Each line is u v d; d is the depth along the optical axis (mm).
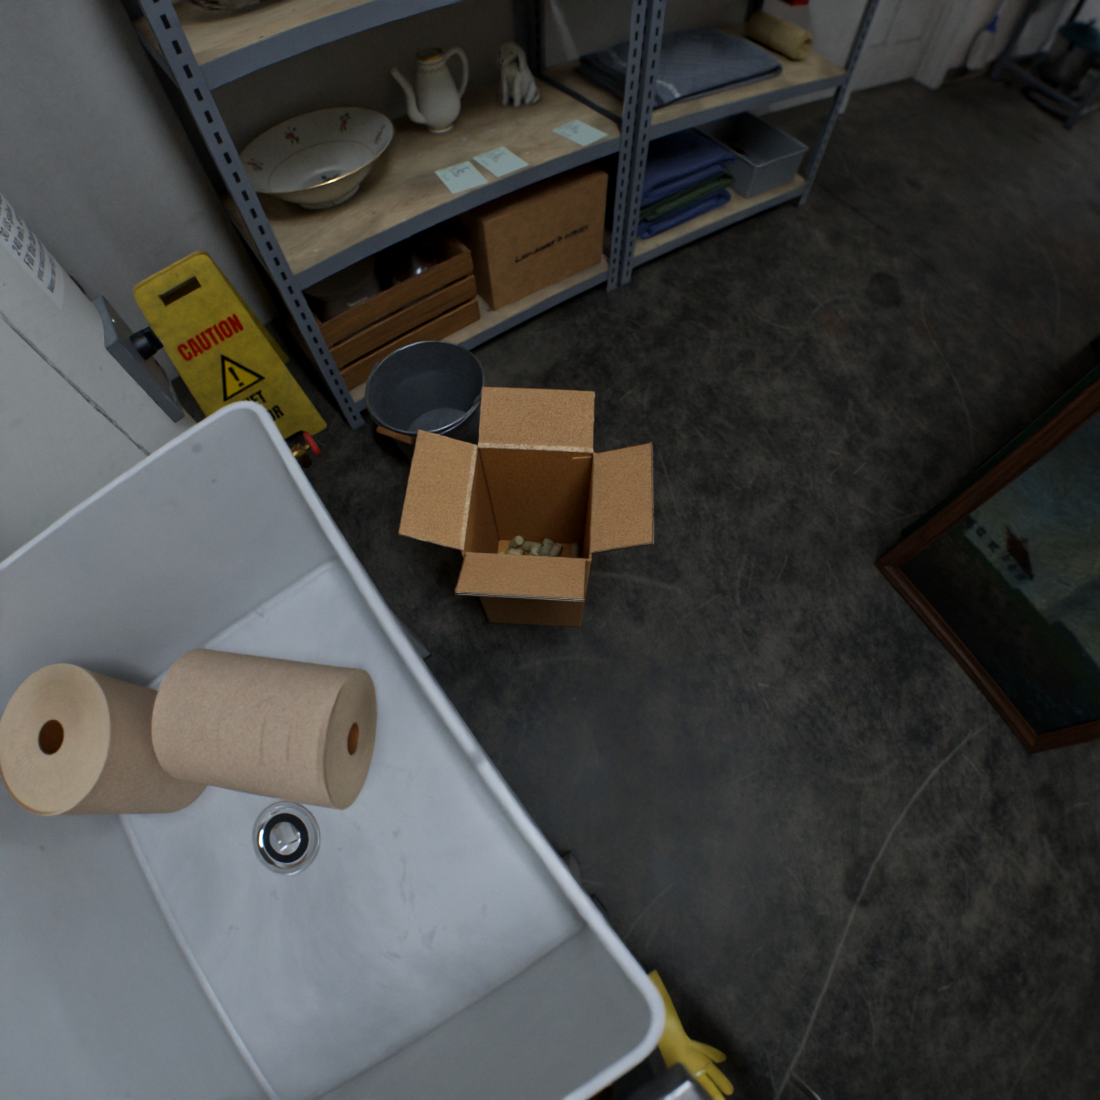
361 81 1141
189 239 1204
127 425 657
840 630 1306
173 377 1481
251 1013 552
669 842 1142
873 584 1348
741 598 1338
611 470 959
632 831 1151
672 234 1673
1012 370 1622
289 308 1081
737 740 1218
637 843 1142
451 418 1513
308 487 452
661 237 1666
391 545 1392
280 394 1375
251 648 718
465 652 1295
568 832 1152
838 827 1142
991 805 1142
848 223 1871
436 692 392
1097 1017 935
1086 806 1125
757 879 1108
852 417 1533
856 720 1228
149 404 711
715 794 1176
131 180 1004
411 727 683
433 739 677
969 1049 941
